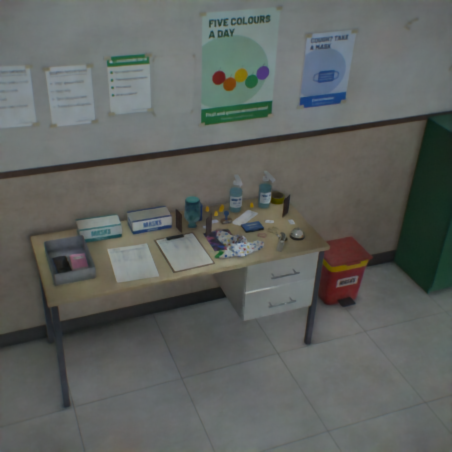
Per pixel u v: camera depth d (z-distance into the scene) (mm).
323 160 3961
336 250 4147
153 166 3543
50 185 3380
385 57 3726
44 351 3806
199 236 3546
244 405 3515
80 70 3117
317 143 3874
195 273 3265
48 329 3803
